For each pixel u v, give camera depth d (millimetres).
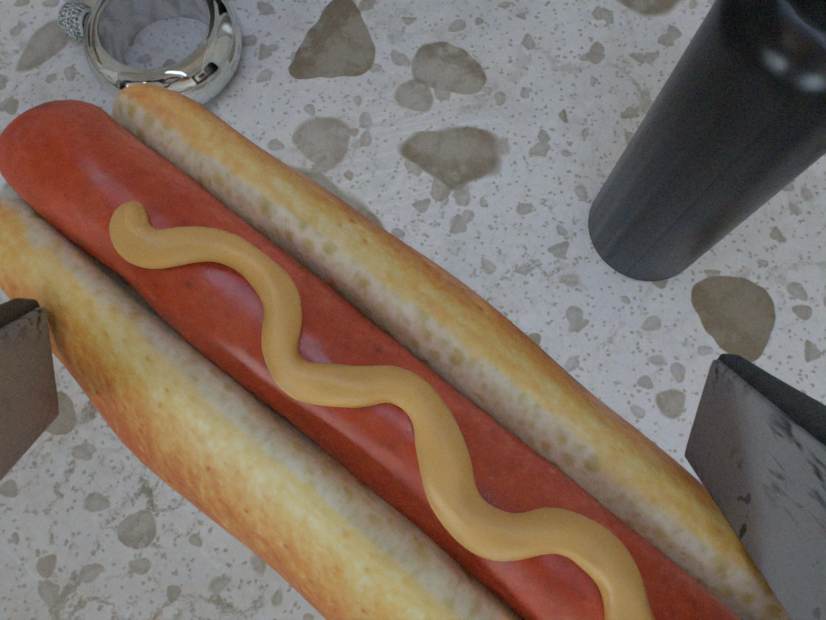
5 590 344
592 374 380
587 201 410
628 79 435
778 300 394
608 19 448
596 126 425
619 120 426
